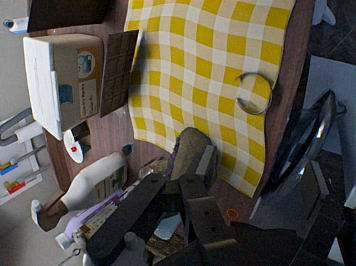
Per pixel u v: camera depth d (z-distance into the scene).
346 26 0.838
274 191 0.641
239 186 0.389
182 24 0.333
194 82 0.363
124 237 0.083
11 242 0.686
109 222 0.090
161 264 0.074
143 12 0.363
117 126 0.528
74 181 0.473
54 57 0.353
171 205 0.119
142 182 0.115
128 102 0.472
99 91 0.484
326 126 0.544
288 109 0.292
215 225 0.083
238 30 0.288
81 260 0.699
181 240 0.543
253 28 0.275
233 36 0.296
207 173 0.124
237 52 0.303
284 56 0.267
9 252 0.645
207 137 0.381
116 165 0.535
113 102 0.434
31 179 0.781
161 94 0.411
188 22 0.326
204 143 0.361
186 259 0.075
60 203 0.434
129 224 0.089
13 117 0.612
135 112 0.470
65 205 0.439
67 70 0.391
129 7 0.373
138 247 0.087
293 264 0.061
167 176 0.330
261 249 0.077
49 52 0.339
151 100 0.433
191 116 0.393
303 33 0.240
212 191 0.434
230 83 0.328
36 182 0.799
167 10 0.336
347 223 0.087
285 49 0.263
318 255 0.064
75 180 0.473
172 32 0.348
